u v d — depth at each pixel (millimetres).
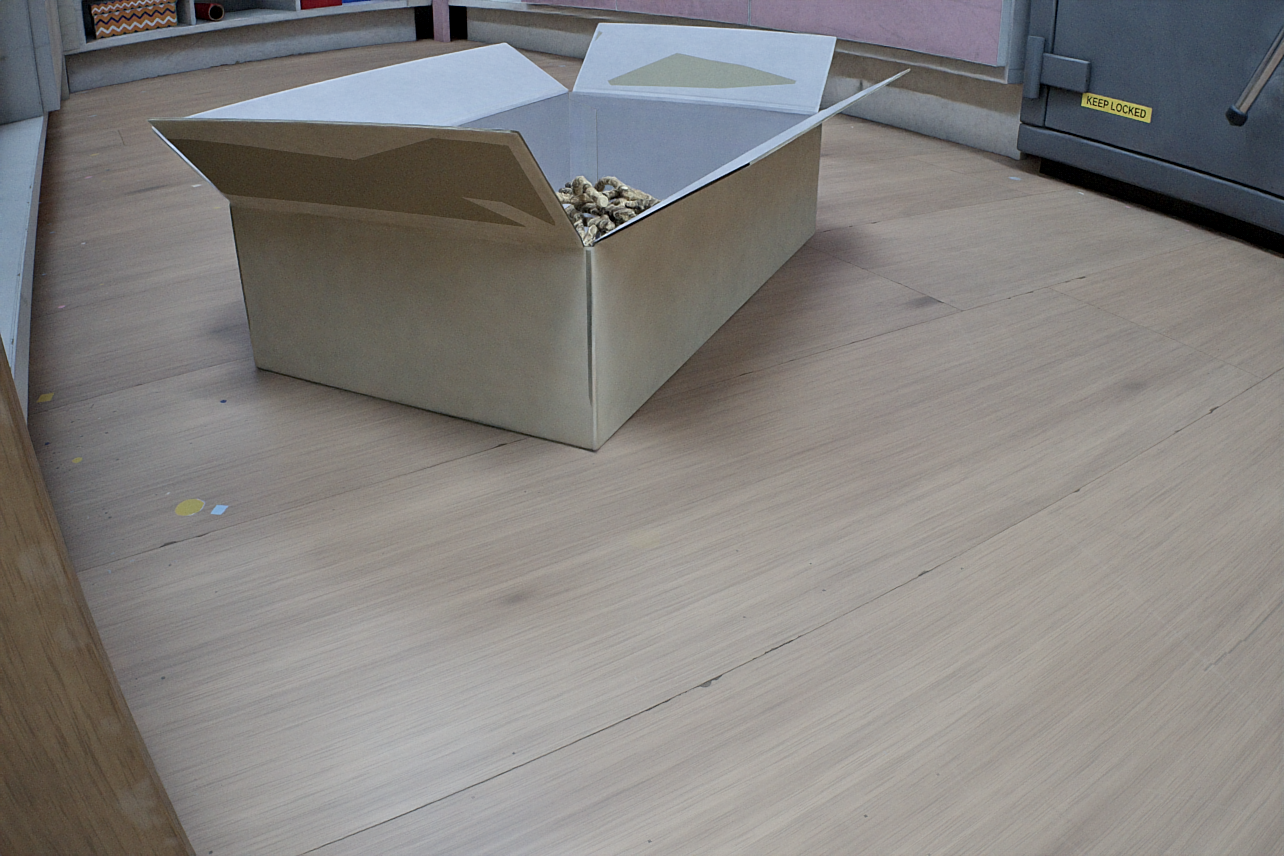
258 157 441
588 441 468
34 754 162
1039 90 993
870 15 1169
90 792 173
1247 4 748
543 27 2055
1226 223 867
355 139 394
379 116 648
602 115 834
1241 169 810
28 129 775
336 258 489
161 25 2152
